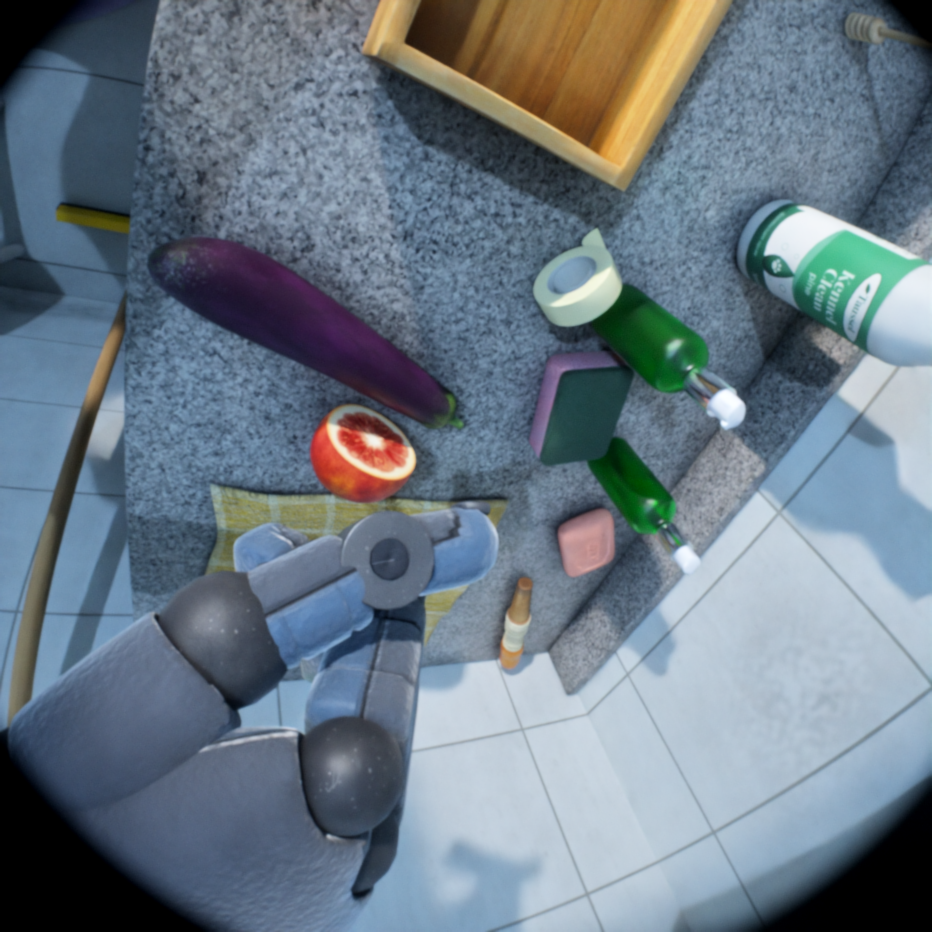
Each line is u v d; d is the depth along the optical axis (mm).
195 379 316
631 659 633
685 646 564
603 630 651
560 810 564
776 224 356
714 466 534
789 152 354
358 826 69
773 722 458
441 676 660
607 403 408
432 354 363
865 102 345
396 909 425
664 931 470
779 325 469
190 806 60
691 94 305
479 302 350
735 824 469
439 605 554
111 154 898
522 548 554
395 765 74
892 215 392
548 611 667
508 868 491
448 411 355
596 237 348
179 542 392
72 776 56
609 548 563
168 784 62
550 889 485
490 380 395
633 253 366
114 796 58
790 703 447
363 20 230
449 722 611
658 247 370
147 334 288
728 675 510
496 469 461
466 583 101
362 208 287
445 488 455
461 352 370
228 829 60
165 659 69
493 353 380
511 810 546
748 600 504
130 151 908
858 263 301
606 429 427
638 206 344
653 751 580
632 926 469
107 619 546
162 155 236
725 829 477
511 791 565
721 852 474
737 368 487
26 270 958
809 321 456
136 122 881
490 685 675
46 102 795
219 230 268
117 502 678
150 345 293
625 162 267
